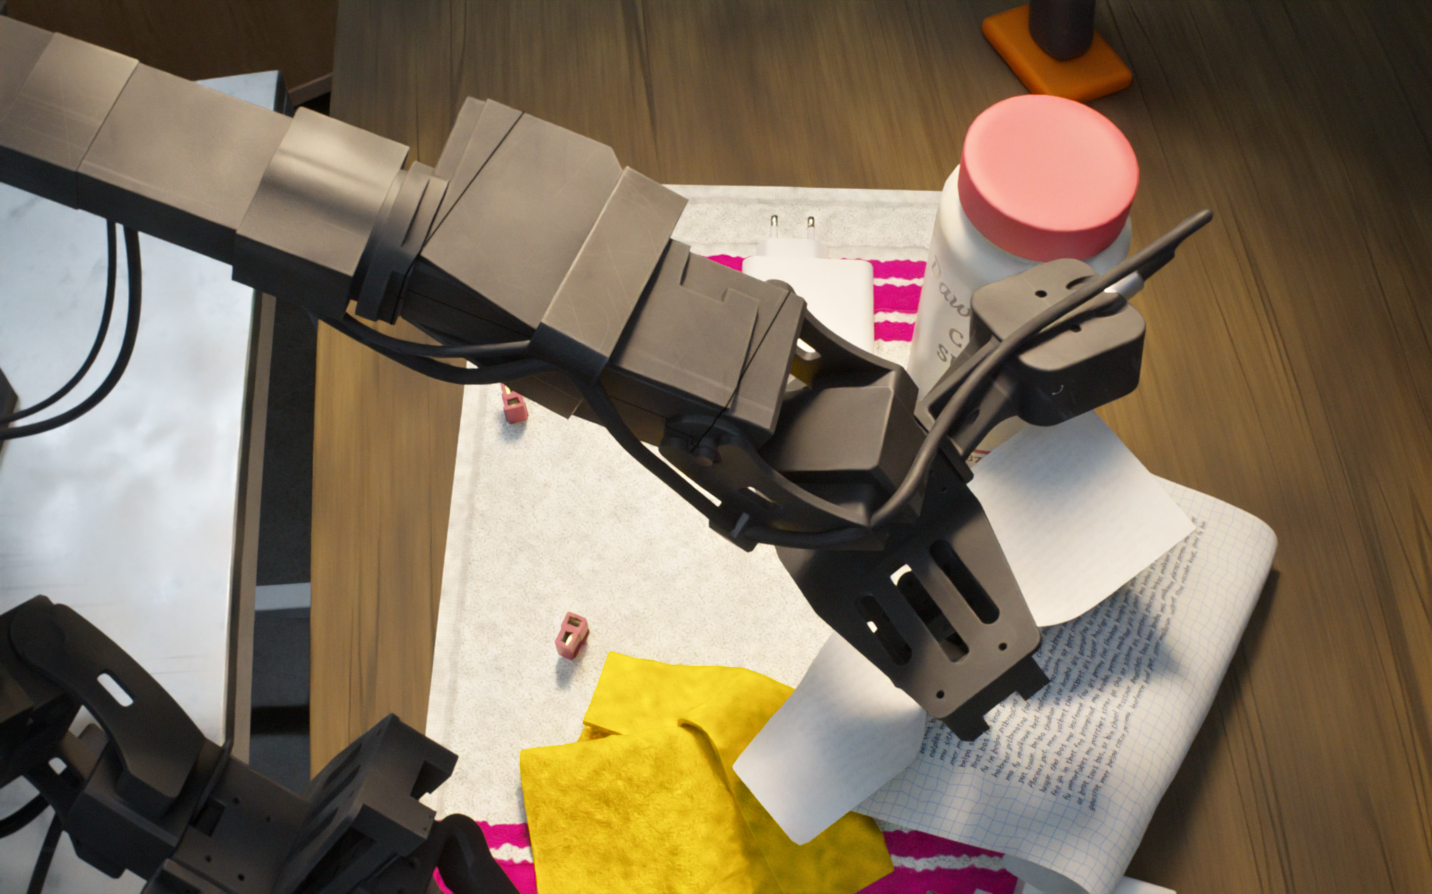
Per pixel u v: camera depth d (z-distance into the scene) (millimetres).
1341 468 693
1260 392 713
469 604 662
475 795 622
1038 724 580
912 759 571
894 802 588
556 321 384
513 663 649
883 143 786
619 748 605
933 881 602
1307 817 612
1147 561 564
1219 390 713
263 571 1679
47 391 724
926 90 804
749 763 585
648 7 835
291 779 1564
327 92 1913
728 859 597
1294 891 597
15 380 727
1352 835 608
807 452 443
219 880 443
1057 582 582
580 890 599
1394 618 655
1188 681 594
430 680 648
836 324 694
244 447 713
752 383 409
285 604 1439
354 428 708
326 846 425
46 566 678
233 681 662
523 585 666
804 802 568
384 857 440
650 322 401
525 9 836
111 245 464
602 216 404
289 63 1842
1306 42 828
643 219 409
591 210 407
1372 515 680
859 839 602
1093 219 529
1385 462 694
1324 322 732
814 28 826
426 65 817
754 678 623
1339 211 767
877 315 731
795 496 426
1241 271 747
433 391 717
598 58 817
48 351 735
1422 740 627
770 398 409
